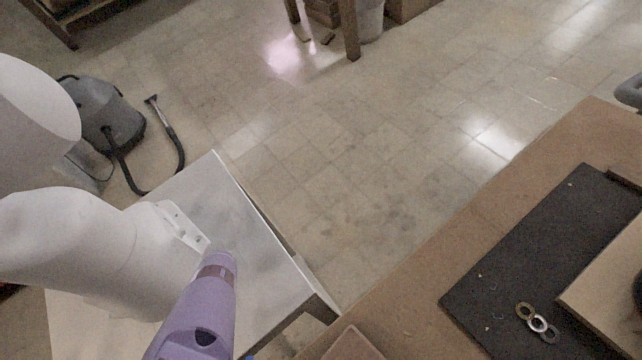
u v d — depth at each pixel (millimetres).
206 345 130
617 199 437
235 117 1935
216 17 2681
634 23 1719
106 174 1885
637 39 1656
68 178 1619
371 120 1708
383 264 1279
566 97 1545
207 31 2581
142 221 453
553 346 363
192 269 497
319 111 1822
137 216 470
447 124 1596
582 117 522
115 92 1773
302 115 1831
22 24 3388
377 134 1648
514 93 1621
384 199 1437
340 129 1716
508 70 1714
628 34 1686
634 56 1600
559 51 1717
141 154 1921
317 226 1429
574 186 458
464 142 1518
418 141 1574
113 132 1794
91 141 1800
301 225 1447
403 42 2016
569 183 462
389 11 2140
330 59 2064
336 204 1471
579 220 431
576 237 420
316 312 531
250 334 447
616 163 457
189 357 123
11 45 3147
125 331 485
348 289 1252
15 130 238
